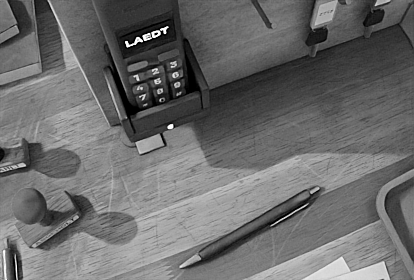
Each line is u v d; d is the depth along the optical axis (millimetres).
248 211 454
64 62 513
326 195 458
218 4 375
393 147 474
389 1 442
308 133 480
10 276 424
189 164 471
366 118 485
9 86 504
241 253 440
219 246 433
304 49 496
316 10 411
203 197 459
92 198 460
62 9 312
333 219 450
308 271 433
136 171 469
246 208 455
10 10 494
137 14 286
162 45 325
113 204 458
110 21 283
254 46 453
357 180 463
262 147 476
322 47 507
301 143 477
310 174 466
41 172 470
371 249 439
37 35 524
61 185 465
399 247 417
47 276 433
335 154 472
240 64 474
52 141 481
